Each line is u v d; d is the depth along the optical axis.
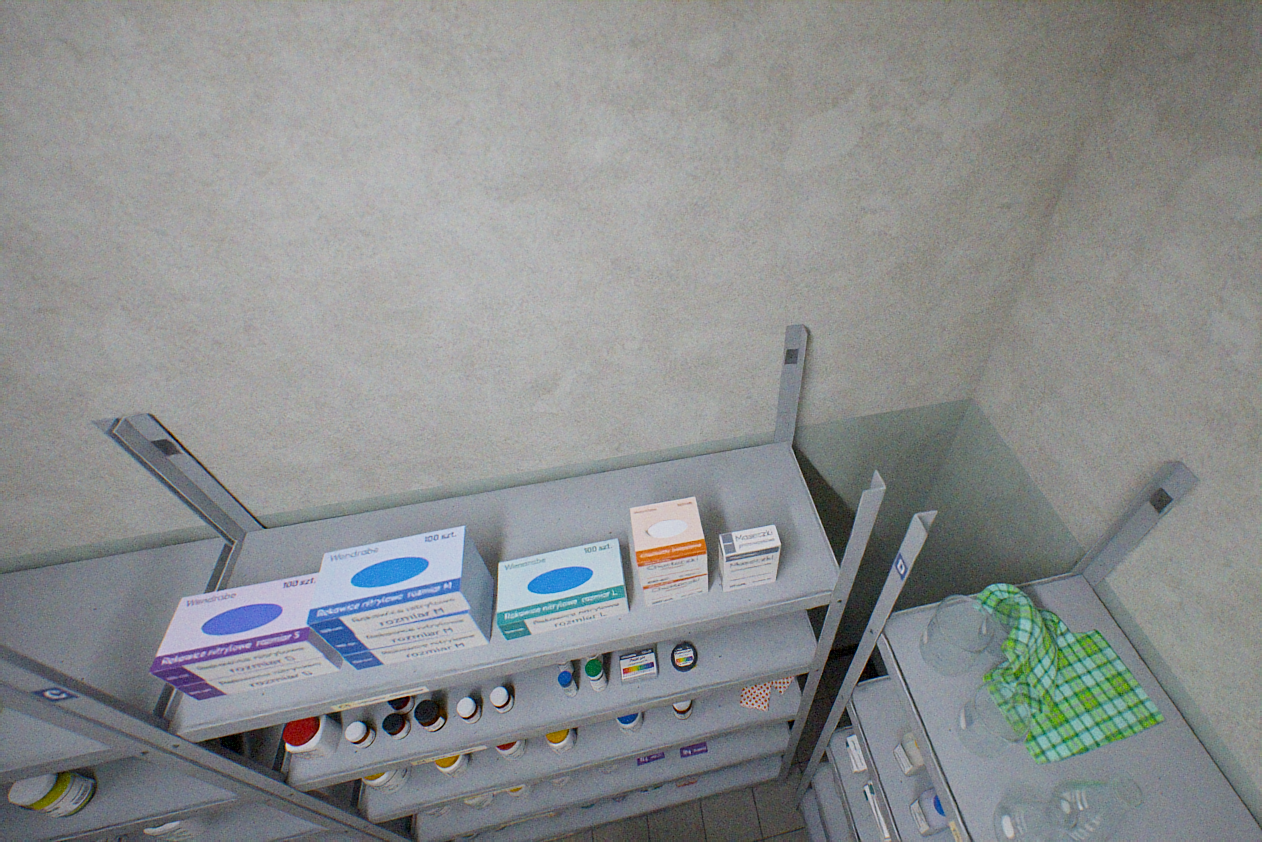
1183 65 0.825
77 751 0.926
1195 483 0.902
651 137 0.843
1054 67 0.903
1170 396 0.922
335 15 0.671
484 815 1.754
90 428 0.973
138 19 0.636
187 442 1.035
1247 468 0.822
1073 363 1.111
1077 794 0.842
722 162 0.892
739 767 2.156
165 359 0.917
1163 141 0.871
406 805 1.473
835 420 1.397
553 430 1.213
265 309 0.896
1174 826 0.868
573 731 1.554
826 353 1.232
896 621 1.083
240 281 0.858
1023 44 0.868
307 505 1.208
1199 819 0.874
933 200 1.024
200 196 0.769
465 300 0.960
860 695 1.328
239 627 0.946
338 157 0.773
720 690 1.341
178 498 1.062
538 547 1.186
